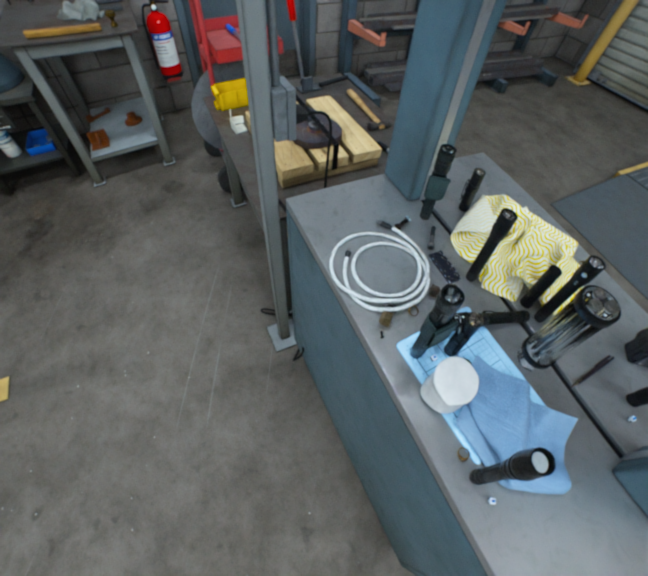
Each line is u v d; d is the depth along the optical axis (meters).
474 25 0.494
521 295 0.682
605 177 2.320
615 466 0.496
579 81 3.202
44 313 1.529
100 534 1.073
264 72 0.593
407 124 0.701
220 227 1.855
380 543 1.106
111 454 1.218
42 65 1.949
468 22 0.486
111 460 1.206
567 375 0.589
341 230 0.754
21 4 1.598
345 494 1.192
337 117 1.240
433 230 0.752
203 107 1.707
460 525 0.483
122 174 2.092
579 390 0.574
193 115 1.718
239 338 1.509
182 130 2.371
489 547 0.443
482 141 2.450
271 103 0.651
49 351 1.427
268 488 1.193
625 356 0.613
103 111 2.149
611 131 2.705
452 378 0.500
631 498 0.480
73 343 1.454
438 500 0.534
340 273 0.691
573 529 0.456
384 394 0.617
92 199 1.962
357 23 2.360
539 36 3.308
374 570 1.060
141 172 2.103
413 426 0.538
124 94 2.275
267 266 1.723
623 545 0.447
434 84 0.583
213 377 1.409
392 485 0.772
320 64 2.712
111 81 2.171
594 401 0.563
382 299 0.643
